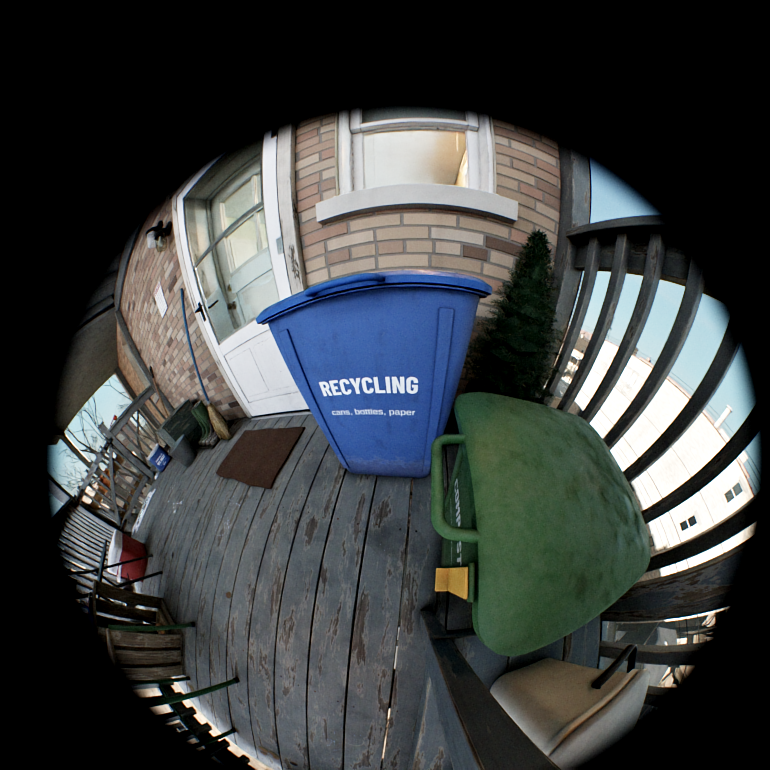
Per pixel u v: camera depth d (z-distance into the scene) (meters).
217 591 0.255
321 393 0.333
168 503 0.429
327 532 0.504
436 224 0.176
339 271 0.350
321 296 0.152
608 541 0.068
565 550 0.079
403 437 0.445
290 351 0.232
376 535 0.504
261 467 0.671
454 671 0.073
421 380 0.297
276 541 0.460
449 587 0.125
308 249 0.229
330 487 0.615
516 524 0.103
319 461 0.697
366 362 0.270
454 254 0.279
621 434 0.185
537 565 0.079
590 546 0.073
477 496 0.131
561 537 0.086
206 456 0.758
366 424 0.414
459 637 0.158
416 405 0.351
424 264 0.334
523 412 0.188
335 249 0.259
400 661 0.236
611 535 0.071
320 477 0.644
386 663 0.230
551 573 0.072
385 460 0.549
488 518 0.114
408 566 0.439
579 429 0.173
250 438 0.827
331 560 0.443
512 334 0.316
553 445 0.149
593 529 0.081
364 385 0.314
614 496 0.095
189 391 0.687
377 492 0.604
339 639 0.274
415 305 0.177
